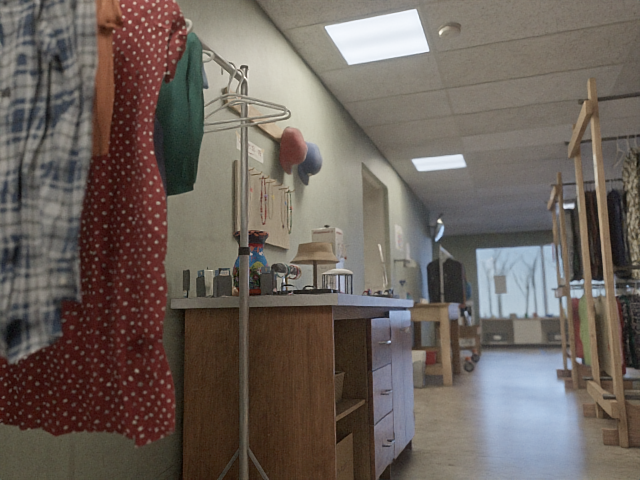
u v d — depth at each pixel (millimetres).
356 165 4776
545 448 3081
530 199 8405
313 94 3772
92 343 1089
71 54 837
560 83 4100
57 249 797
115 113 1139
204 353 1995
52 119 843
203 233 2287
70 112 819
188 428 1979
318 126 3834
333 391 1824
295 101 3427
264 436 1882
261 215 2745
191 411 1983
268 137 2992
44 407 1124
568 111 4684
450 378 5728
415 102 4420
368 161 5218
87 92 812
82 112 821
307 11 3061
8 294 814
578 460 2826
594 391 3682
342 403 2141
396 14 3118
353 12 3080
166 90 1341
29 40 859
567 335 10999
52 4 851
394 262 6091
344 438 2095
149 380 1040
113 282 1096
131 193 1120
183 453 1974
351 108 4526
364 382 2251
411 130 5102
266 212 2865
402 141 5427
